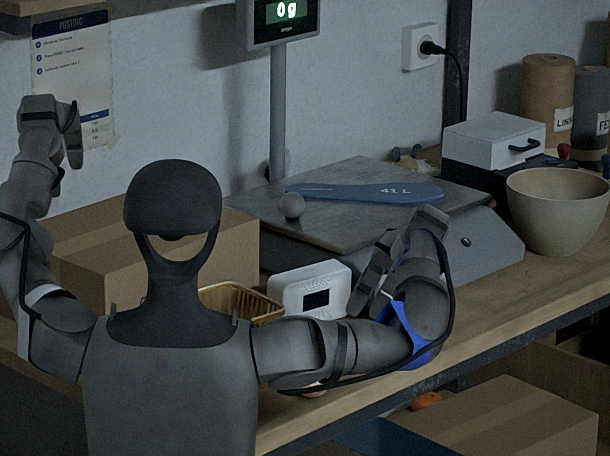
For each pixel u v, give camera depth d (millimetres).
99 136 2839
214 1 2960
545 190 2984
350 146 3328
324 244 2654
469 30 3445
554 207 2815
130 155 2904
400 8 3337
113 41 2813
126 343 1932
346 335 1996
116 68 2832
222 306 2642
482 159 3099
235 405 1942
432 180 2946
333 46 3219
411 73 3412
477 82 3583
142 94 2890
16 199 2126
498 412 3277
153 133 2931
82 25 2754
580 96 3600
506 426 3222
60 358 1971
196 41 2952
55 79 2740
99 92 2816
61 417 2936
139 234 1976
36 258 2118
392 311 2093
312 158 3254
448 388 3676
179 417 1944
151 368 1930
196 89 2981
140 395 1938
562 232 2840
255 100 3098
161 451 1963
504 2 3583
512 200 2870
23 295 2008
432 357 2073
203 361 1926
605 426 3513
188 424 1947
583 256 2901
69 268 2474
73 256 2491
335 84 3250
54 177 2178
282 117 2929
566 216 2820
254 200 2831
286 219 2745
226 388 1933
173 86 2938
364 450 3173
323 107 3241
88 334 1978
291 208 2727
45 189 2157
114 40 2814
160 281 1940
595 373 3499
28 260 2074
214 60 2996
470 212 2851
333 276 2597
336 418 2363
